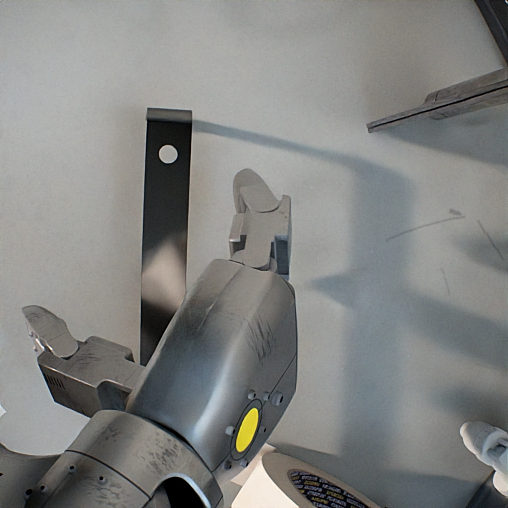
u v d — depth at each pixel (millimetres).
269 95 363
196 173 358
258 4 356
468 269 408
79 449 179
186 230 322
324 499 376
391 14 376
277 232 254
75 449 180
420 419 412
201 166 358
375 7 373
